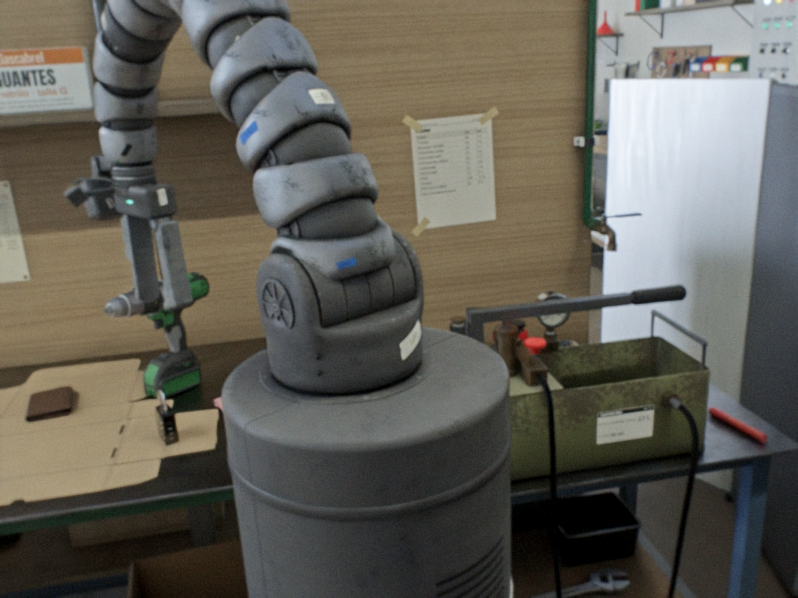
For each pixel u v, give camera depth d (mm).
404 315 721
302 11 1569
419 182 1728
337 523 649
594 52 1677
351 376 699
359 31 1603
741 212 2187
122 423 1364
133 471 1200
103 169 1179
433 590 683
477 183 1756
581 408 1334
